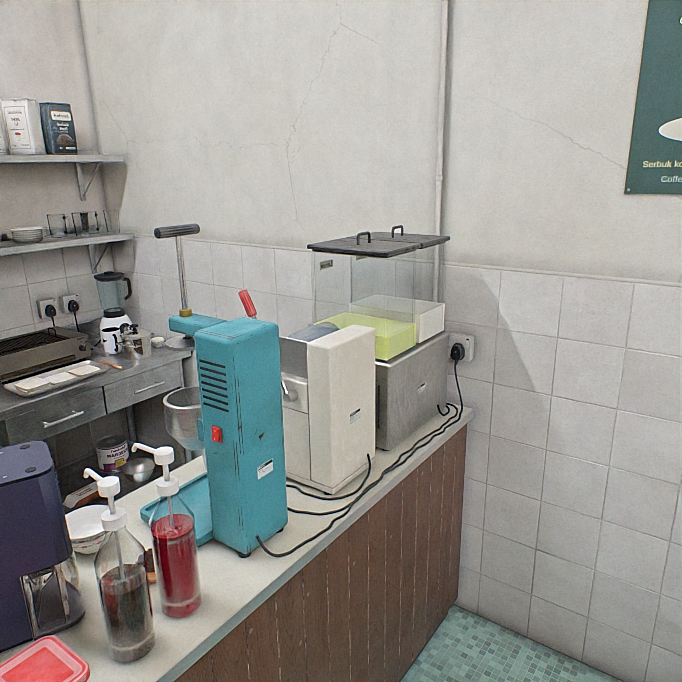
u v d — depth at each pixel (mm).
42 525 1021
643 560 1849
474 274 1941
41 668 923
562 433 1901
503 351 1950
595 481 1876
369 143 2056
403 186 2020
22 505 994
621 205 1635
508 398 1983
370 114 2025
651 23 1485
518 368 1934
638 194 1603
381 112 1998
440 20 1801
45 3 2666
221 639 1130
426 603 2012
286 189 2330
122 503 1499
